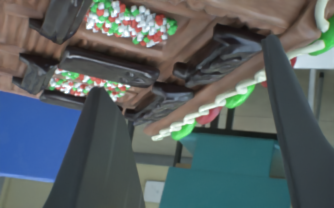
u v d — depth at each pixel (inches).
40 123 25.06
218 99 6.27
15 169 25.17
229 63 5.18
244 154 67.10
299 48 4.83
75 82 6.99
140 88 6.83
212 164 67.32
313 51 4.79
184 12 4.77
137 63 5.94
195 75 5.47
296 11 4.81
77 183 4.06
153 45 5.69
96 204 4.18
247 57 5.07
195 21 4.95
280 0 4.77
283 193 63.17
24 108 25.39
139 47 5.66
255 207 62.96
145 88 6.81
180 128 7.89
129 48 5.68
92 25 5.16
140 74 6.01
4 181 172.95
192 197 65.40
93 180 4.22
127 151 4.89
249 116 115.34
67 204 3.93
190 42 5.32
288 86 3.82
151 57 5.92
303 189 3.23
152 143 150.97
